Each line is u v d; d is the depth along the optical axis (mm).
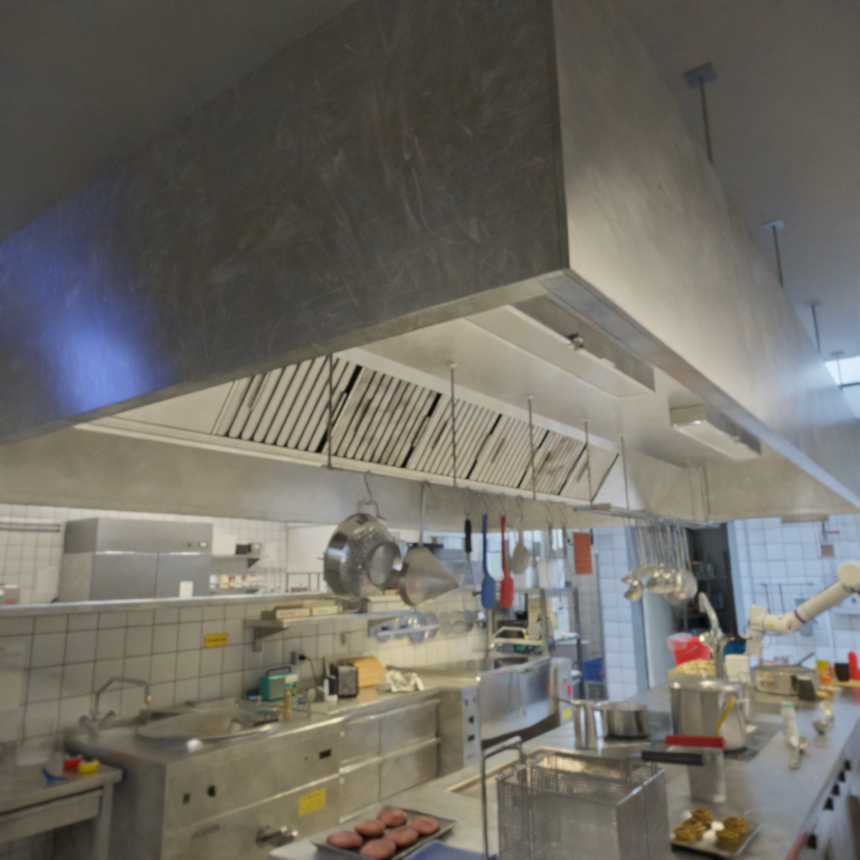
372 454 2743
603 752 2518
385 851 1640
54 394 1536
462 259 887
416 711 4200
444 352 2442
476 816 1926
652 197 1122
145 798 2720
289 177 1142
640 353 1109
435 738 4295
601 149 942
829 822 2305
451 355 2477
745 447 3946
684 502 5344
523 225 838
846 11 1839
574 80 892
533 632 5831
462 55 948
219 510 4061
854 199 2785
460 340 2318
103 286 1480
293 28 1864
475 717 4385
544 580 6148
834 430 3062
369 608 4417
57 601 7587
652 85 1232
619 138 1019
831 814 2356
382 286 967
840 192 2731
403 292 941
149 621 3609
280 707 3799
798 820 1853
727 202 1683
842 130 2342
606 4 1065
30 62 1970
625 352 2460
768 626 4035
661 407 3334
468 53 942
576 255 809
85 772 2740
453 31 966
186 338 1249
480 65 925
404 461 2915
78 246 1589
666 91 1315
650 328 1009
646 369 2631
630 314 942
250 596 4151
